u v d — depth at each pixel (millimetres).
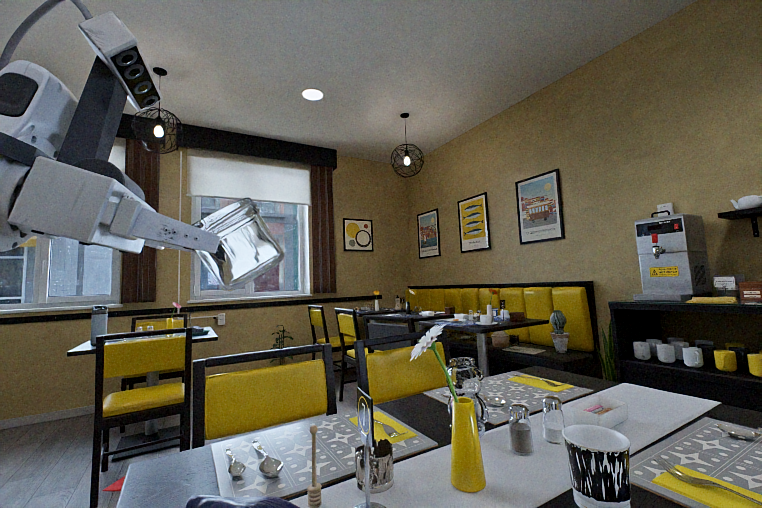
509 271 3583
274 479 571
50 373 3071
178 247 314
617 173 2702
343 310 3107
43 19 2222
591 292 2817
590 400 788
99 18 238
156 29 2347
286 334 4132
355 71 2901
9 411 2921
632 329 2243
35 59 2590
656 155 2480
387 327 2208
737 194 2113
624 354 2163
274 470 594
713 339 2200
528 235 3378
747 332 2068
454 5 2250
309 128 3907
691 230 2114
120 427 2687
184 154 3791
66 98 260
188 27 2341
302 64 2780
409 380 1344
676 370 1876
